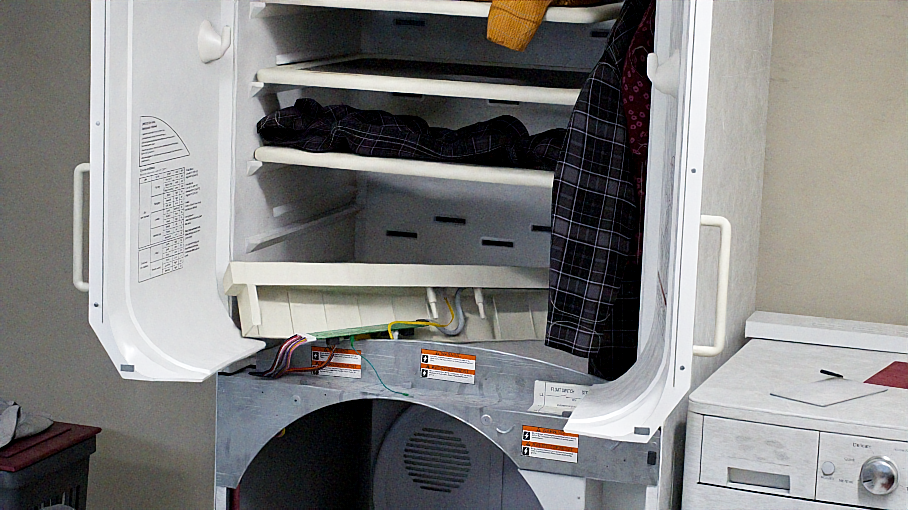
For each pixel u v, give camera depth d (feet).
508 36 12.064
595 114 11.772
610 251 11.902
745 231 13.679
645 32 11.807
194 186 12.254
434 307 13.065
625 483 12.575
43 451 14.446
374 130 12.612
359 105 14.347
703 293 12.671
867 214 14.329
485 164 12.495
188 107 12.087
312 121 13.032
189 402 16.310
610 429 10.631
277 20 13.043
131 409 16.493
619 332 12.491
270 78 12.708
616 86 11.801
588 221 11.859
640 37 11.774
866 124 14.239
